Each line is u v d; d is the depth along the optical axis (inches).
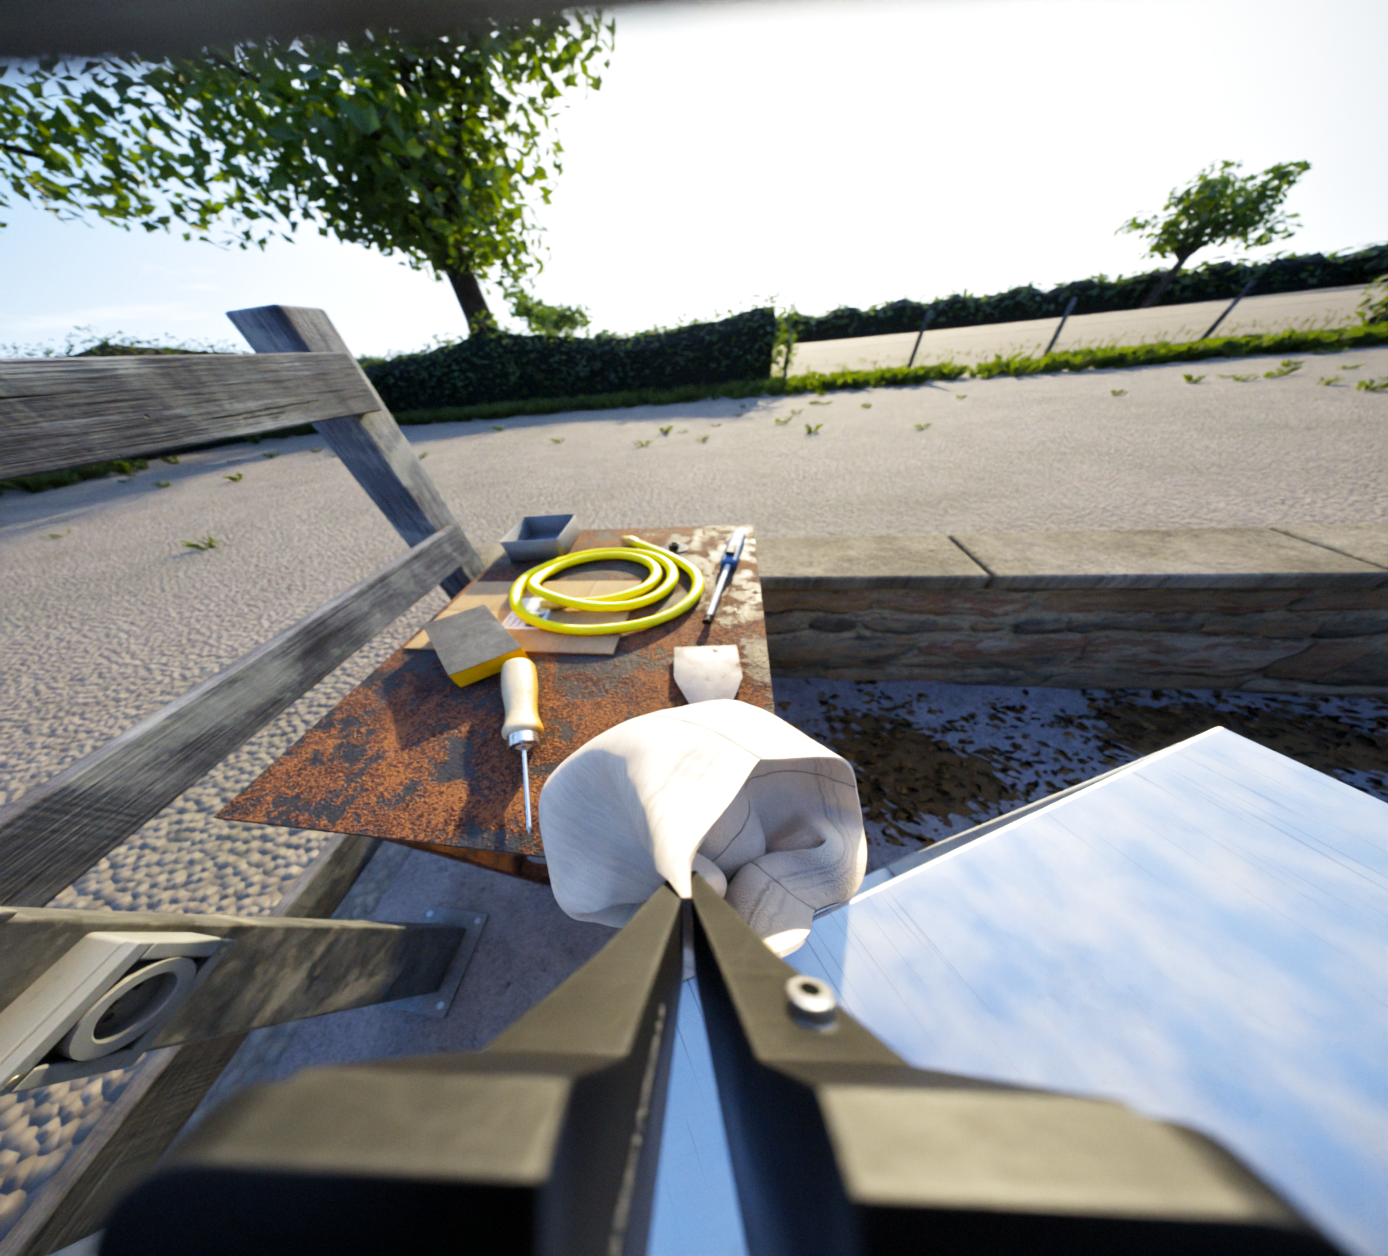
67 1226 13.82
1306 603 29.93
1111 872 7.20
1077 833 7.78
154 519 138.15
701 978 2.83
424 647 16.68
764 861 8.15
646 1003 2.03
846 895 7.82
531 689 12.97
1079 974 6.13
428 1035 23.86
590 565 22.17
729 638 15.57
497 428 253.06
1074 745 36.01
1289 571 27.46
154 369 15.35
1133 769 8.75
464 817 10.28
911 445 132.24
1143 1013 5.74
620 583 19.87
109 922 11.57
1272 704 37.76
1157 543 32.18
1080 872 7.24
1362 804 7.77
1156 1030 5.59
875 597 34.85
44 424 12.92
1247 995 5.80
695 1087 5.53
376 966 20.69
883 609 35.90
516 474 147.34
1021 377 250.06
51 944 10.56
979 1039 5.67
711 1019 2.52
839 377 288.27
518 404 319.35
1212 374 197.28
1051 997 5.95
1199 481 85.25
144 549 110.32
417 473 29.74
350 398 23.29
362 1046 23.71
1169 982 5.98
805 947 6.69
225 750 17.86
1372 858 7.03
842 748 37.82
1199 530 33.36
